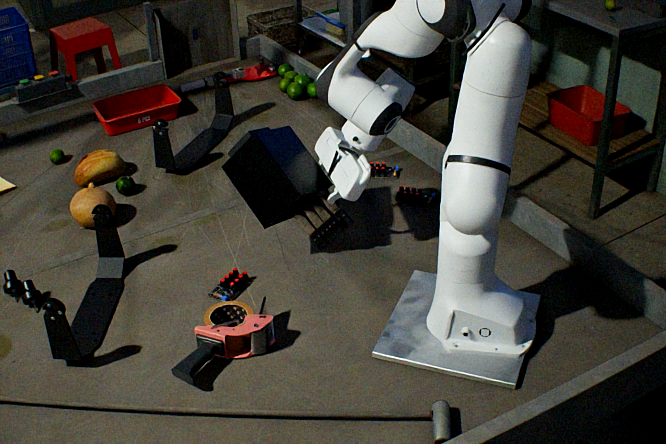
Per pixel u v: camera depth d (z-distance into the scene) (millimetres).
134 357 1562
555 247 1810
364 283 1745
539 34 3730
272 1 5807
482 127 1296
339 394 1464
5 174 2229
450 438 1328
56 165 2259
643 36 2840
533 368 1499
